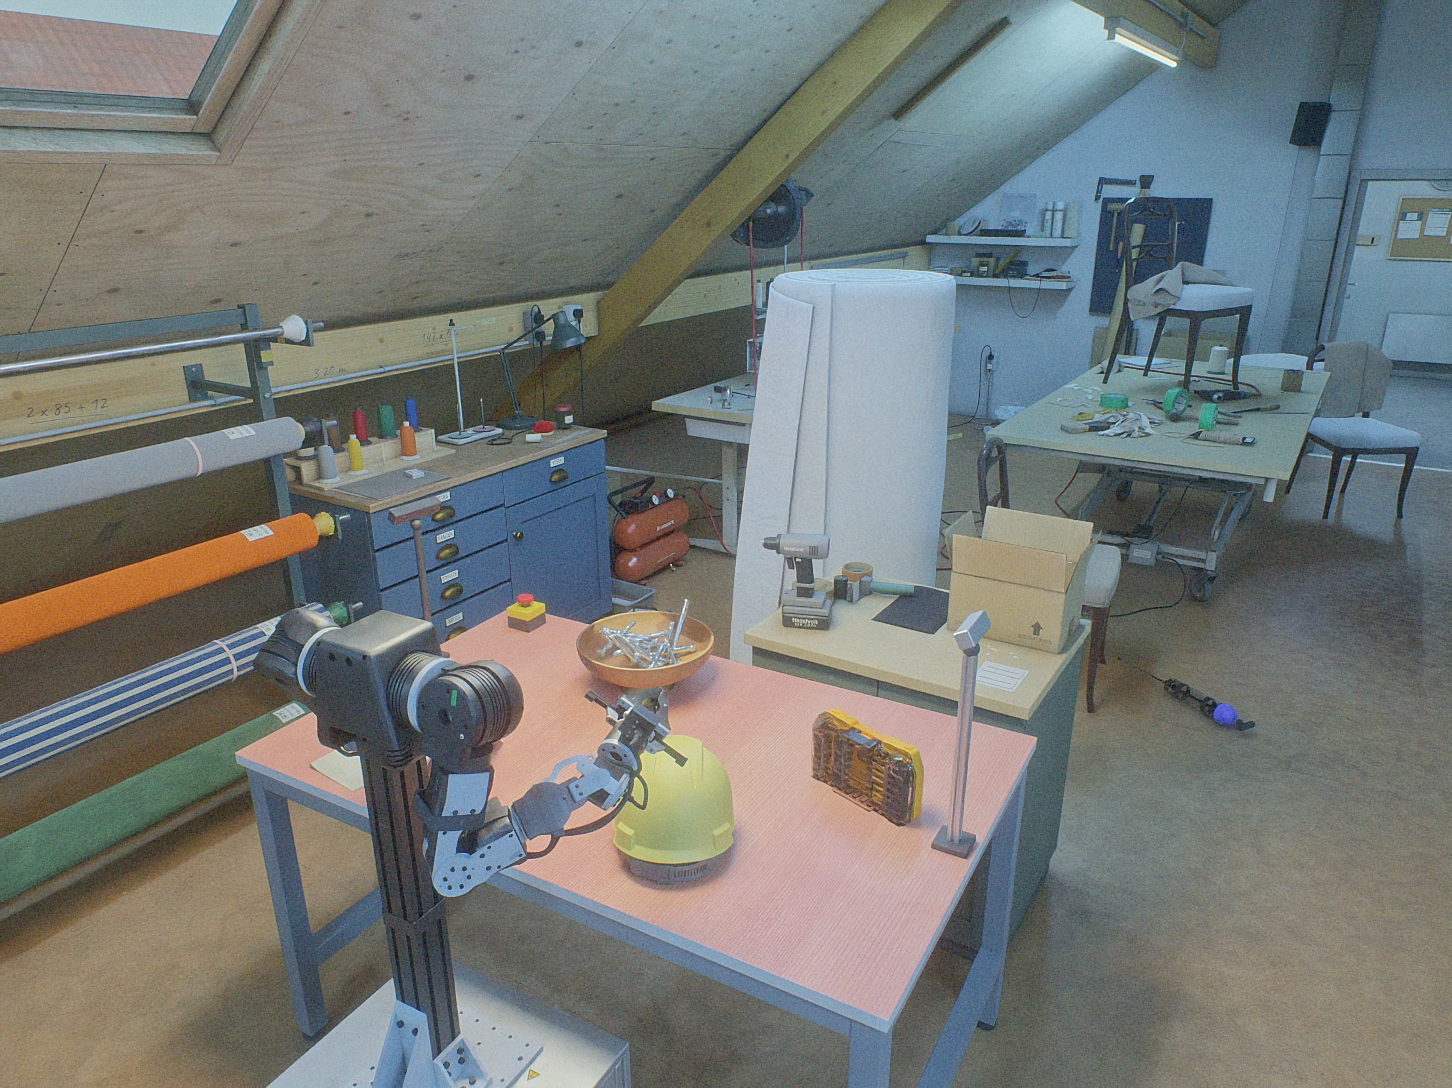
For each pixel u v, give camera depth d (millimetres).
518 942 2505
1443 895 2656
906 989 1409
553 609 3939
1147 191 6831
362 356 3569
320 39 2175
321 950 2189
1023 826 2317
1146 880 2717
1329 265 6346
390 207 2983
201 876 2747
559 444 3773
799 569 2429
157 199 2375
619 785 1341
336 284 3246
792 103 3797
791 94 3799
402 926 1423
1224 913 2594
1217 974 2396
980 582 2369
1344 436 5408
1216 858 2803
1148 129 6742
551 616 2587
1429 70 5876
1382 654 3992
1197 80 6510
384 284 3431
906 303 2886
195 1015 2290
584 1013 2291
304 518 2792
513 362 5000
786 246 5270
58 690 3752
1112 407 4500
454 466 3490
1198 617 4333
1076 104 6321
